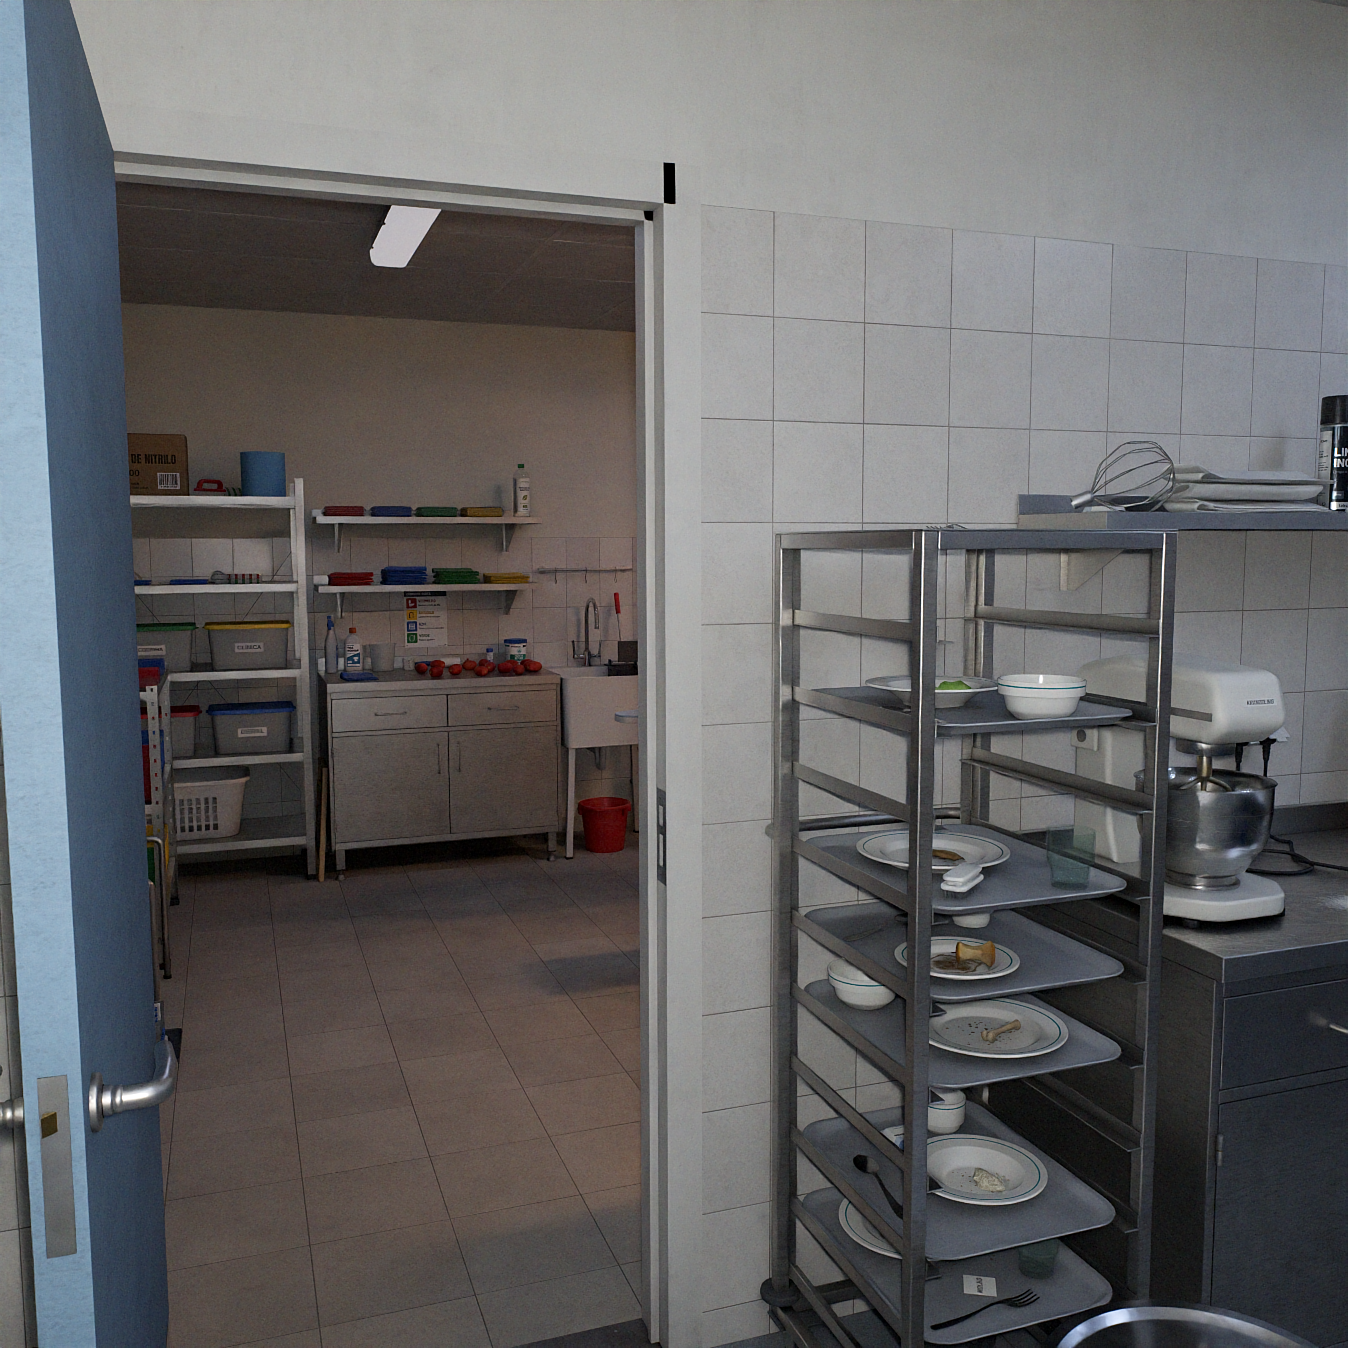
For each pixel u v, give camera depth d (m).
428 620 6.190
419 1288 2.525
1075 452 2.424
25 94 0.974
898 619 2.326
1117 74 2.376
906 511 2.309
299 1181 2.952
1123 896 2.142
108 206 1.668
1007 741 2.433
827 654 2.281
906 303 2.269
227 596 5.862
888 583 2.311
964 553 2.360
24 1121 1.081
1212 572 2.566
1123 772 2.271
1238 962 1.888
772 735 2.259
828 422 2.239
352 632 5.969
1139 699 2.155
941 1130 2.190
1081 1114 1.991
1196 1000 1.934
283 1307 2.464
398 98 1.935
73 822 1.069
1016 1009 2.040
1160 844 1.840
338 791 5.530
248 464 5.465
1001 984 1.844
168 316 5.662
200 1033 3.850
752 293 2.165
